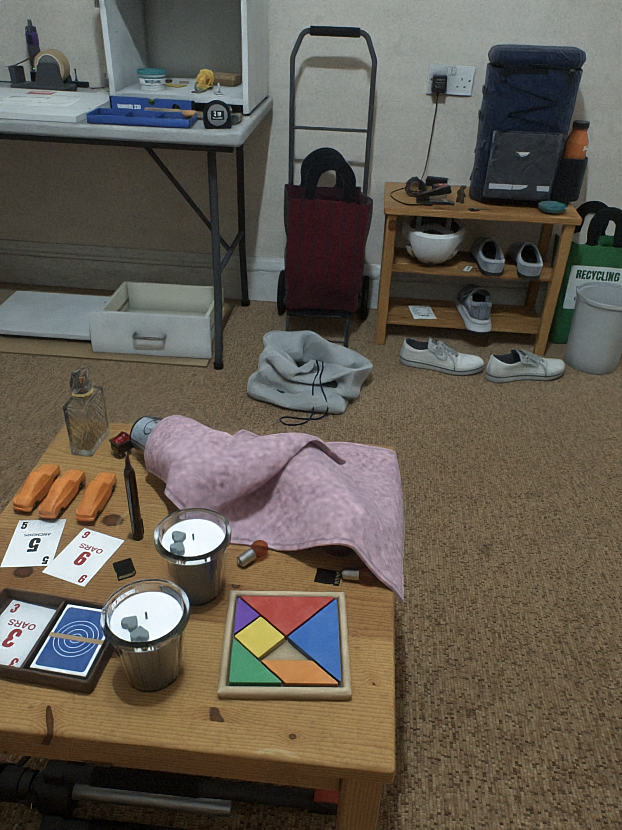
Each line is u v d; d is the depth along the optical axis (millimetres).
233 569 891
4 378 2142
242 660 759
